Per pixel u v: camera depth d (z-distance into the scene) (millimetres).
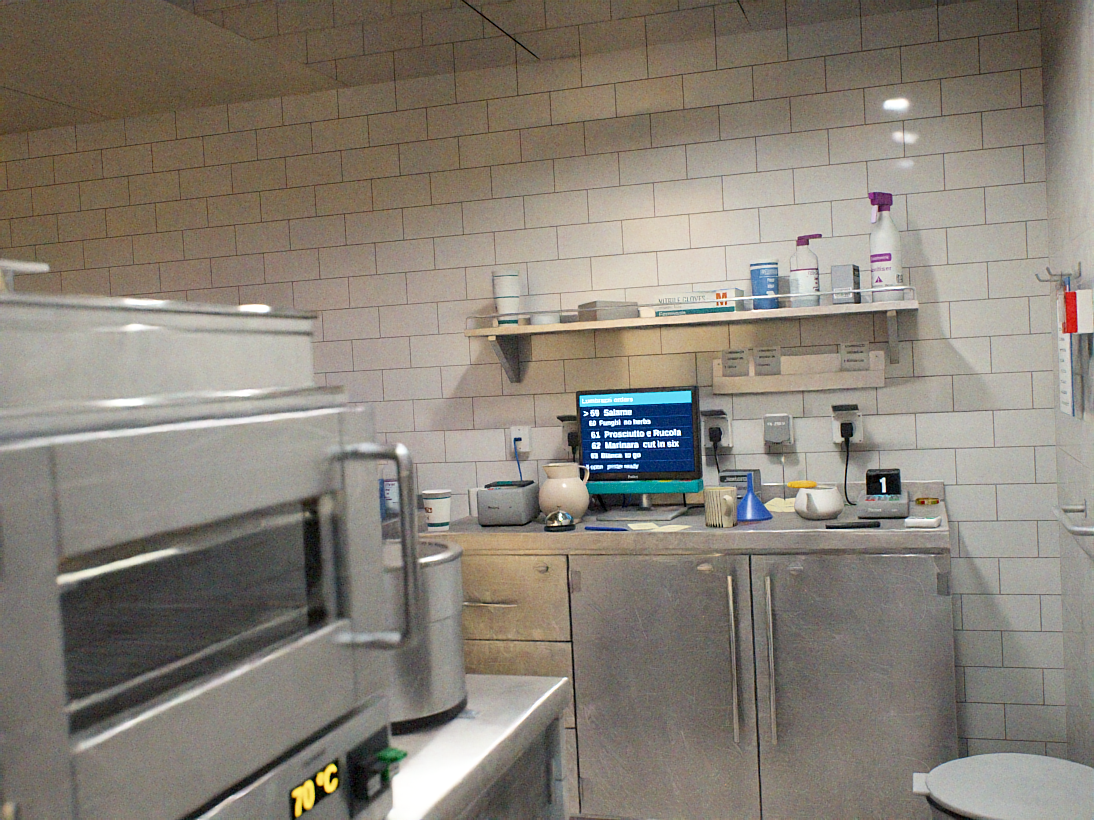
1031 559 3321
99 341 808
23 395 738
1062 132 2865
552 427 3736
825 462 3482
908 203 3375
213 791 838
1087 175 2489
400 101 3840
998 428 3331
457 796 1200
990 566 3356
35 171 4293
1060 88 2869
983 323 3329
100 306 803
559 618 3131
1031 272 3284
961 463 3366
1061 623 3306
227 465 871
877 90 3385
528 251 3731
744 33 3492
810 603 2928
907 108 3363
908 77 3358
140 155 4153
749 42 3489
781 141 3475
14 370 731
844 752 2920
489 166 3757
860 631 2894
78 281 4259
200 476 838
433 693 1396
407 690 1377
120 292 4207
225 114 4041
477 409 3811
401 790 1190
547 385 3734
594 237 3663
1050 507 3299
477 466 3821
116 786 739
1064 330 2558
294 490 963
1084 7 2435
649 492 3331
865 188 3409
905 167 3373
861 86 3398
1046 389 3287
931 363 3377
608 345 3667
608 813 3117
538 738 1529
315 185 3949
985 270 3321
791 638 2946
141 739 764
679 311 3412
